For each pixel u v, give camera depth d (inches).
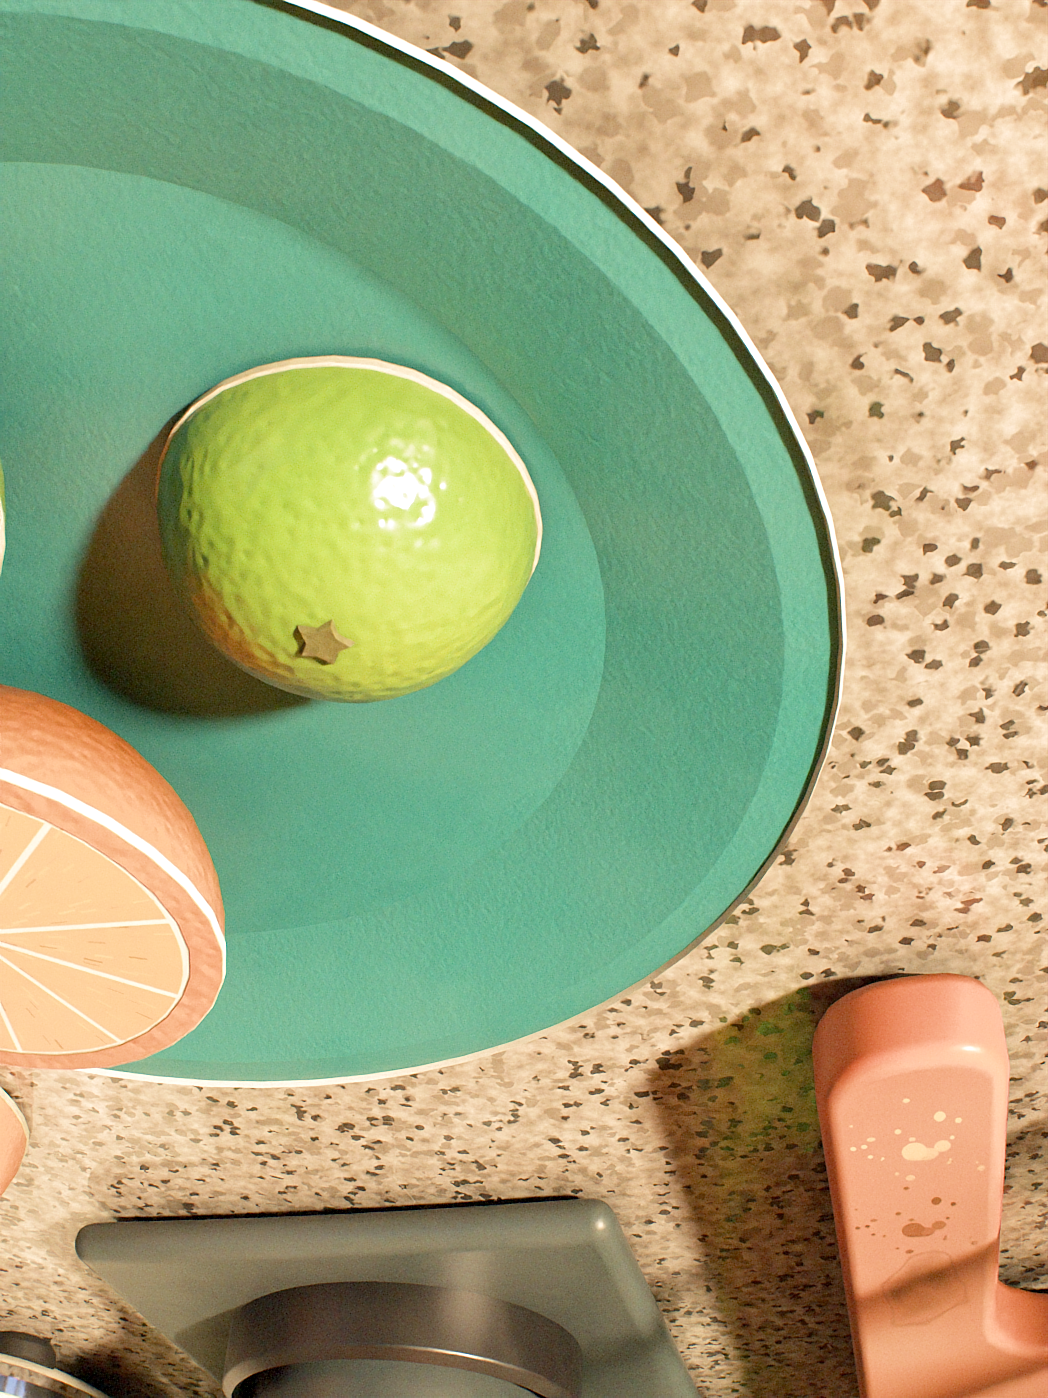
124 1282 14.46
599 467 7.44
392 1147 13.14
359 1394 13.56
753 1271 14.77
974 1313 13.19
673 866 9.17
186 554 7.24
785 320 7.13
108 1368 18.02
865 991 10.55
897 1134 10.74
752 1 6.01
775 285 6.99
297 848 9.85
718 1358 16.59
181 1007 8.76
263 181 6.39
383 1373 13.68
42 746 7.68
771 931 10.60
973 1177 11.21
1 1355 17.05
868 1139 10.76
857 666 8.73
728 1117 12.50
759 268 6.93
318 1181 13.71
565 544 7.94
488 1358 13.70
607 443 7.26
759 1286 15.05
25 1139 13.24
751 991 11.14
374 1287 13.95
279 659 7.34
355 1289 13.96
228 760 9.27
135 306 7.00
